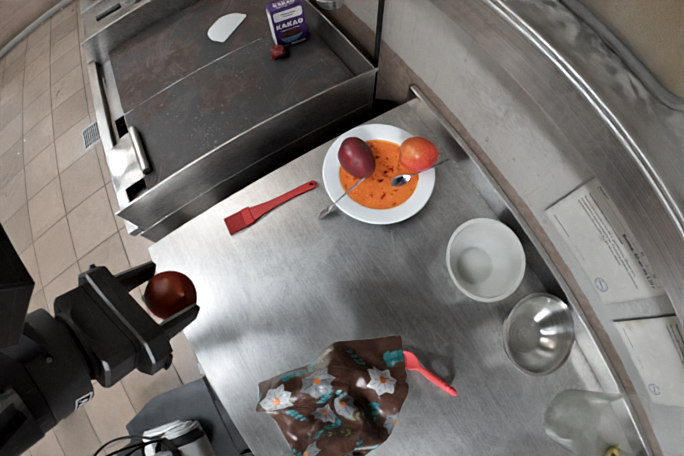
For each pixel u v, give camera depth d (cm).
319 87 77.9
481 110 56.9
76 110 180.8
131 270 30.3
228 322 63.3
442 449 56.5
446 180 71.2
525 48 12.1
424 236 67.9
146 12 81.9
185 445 74.8
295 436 57.2
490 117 55.8
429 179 67.7
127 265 152.2
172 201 69.0
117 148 74.2
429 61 61.6
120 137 81.3
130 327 24.6
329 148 69.4
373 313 63.9
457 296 64.6
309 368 58.6
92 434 127.8
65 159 170.2
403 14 58.7
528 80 13.1
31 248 154.5
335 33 73.8
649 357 43.0
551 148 46.4
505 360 61.0
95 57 83.1
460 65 54.4
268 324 63.3
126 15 78.2
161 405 119.1
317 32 82.7
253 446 56.8
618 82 10.5
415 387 60.0
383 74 81.5
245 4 87.9
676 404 38.6
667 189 9.3
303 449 56.6
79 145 172.6
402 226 68.4
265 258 66.7
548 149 47.1
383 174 69.2
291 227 68.4
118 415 131.7
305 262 66.5
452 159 72.5
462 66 54.1
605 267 46.6
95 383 135.5
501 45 13.2
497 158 60.7
